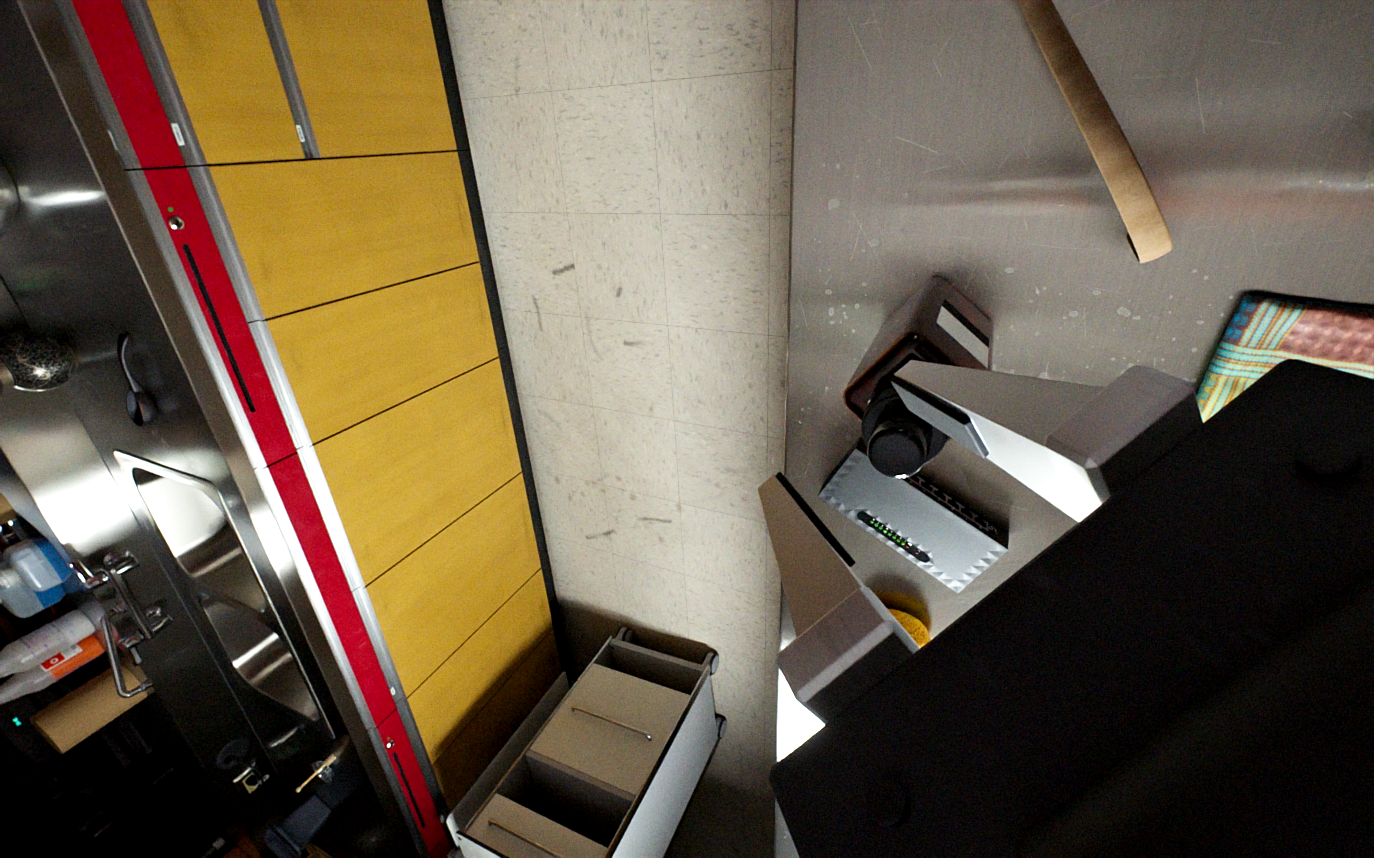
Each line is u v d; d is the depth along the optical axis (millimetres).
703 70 1351
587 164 1578
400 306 1526
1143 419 100
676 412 1792
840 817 87
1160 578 83
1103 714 77
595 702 1998
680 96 1397
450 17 1575
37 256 1179
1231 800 57
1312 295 378
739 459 1761
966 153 427
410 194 1505
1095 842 61
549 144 1603
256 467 1286
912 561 561
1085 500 111
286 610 1383
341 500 1457
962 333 392
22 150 1028
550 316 1852
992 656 90
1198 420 103
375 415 1511
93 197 989
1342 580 71
